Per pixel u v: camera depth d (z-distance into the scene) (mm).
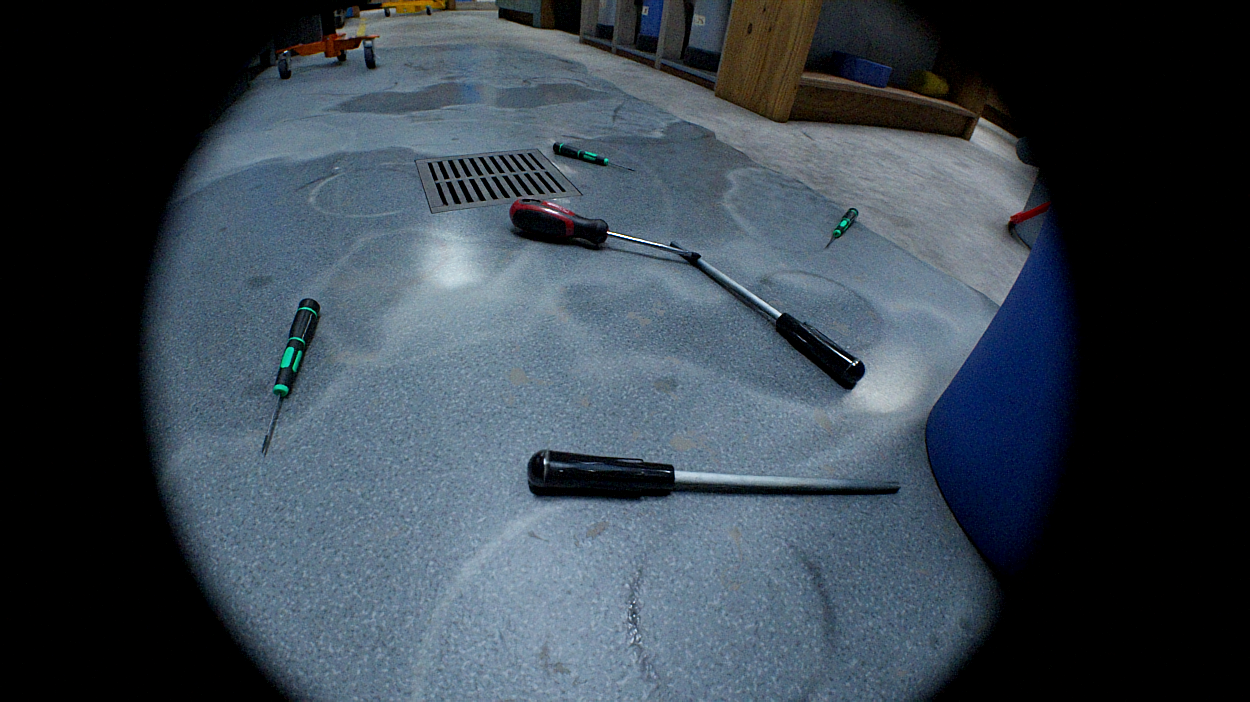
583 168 626
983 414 234
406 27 2295
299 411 267
